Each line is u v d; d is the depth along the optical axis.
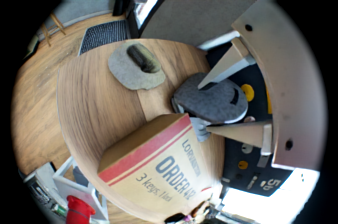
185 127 0.098
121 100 0.122
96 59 0.085
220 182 0.380
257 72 0.113
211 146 0.254
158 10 0.175
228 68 0.064
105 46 0.088
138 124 0.138
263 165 0.135
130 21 0.459
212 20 0.098
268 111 0.118
